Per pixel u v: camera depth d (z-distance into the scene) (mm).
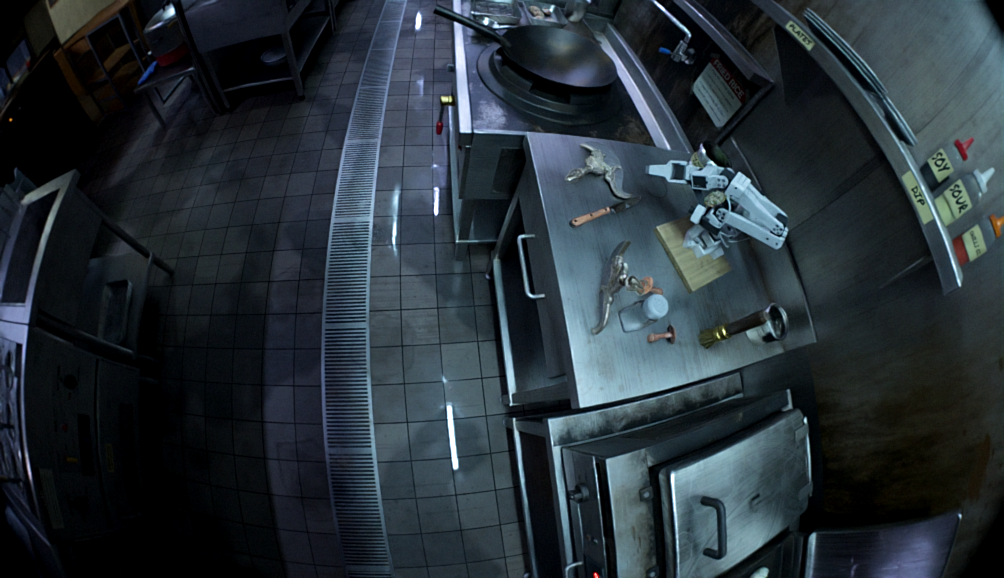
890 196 353
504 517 1068
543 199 660
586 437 663
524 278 685
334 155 1550
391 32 2090
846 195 464
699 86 842
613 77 853
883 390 360
